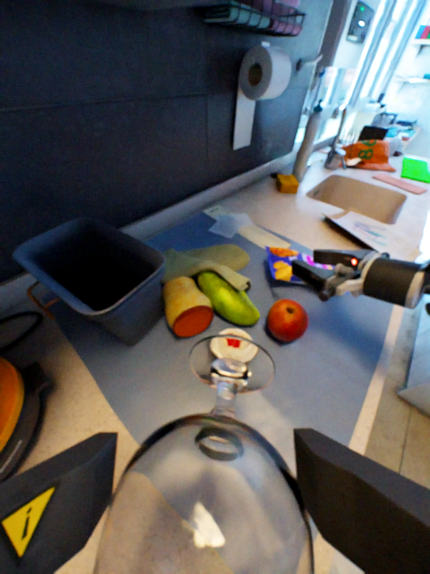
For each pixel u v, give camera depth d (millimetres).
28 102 289
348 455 72
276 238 569
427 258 1960
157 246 530
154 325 373
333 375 321
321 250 354
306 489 78
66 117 328
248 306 359
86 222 355
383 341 365
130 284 398
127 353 336
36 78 283
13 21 245
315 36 688
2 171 304
